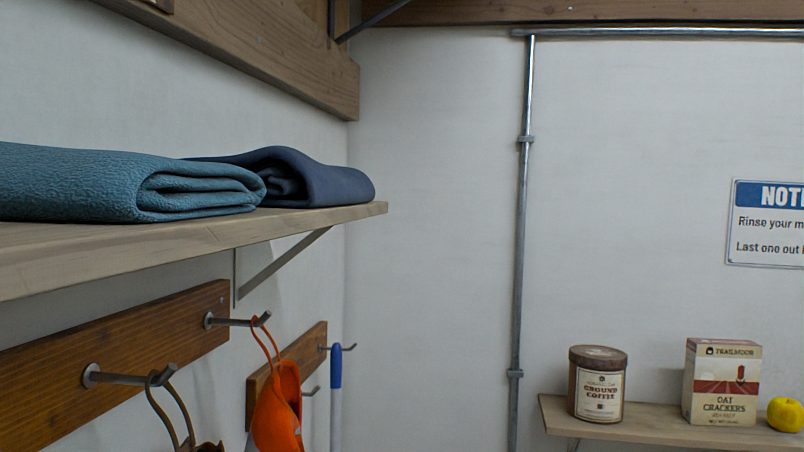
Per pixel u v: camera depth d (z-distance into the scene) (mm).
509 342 1527
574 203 1471
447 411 1570
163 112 688
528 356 1522
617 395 1330
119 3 558
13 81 468
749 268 1414
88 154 330
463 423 1565
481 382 1548
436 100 1509
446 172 1519
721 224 1417
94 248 244
